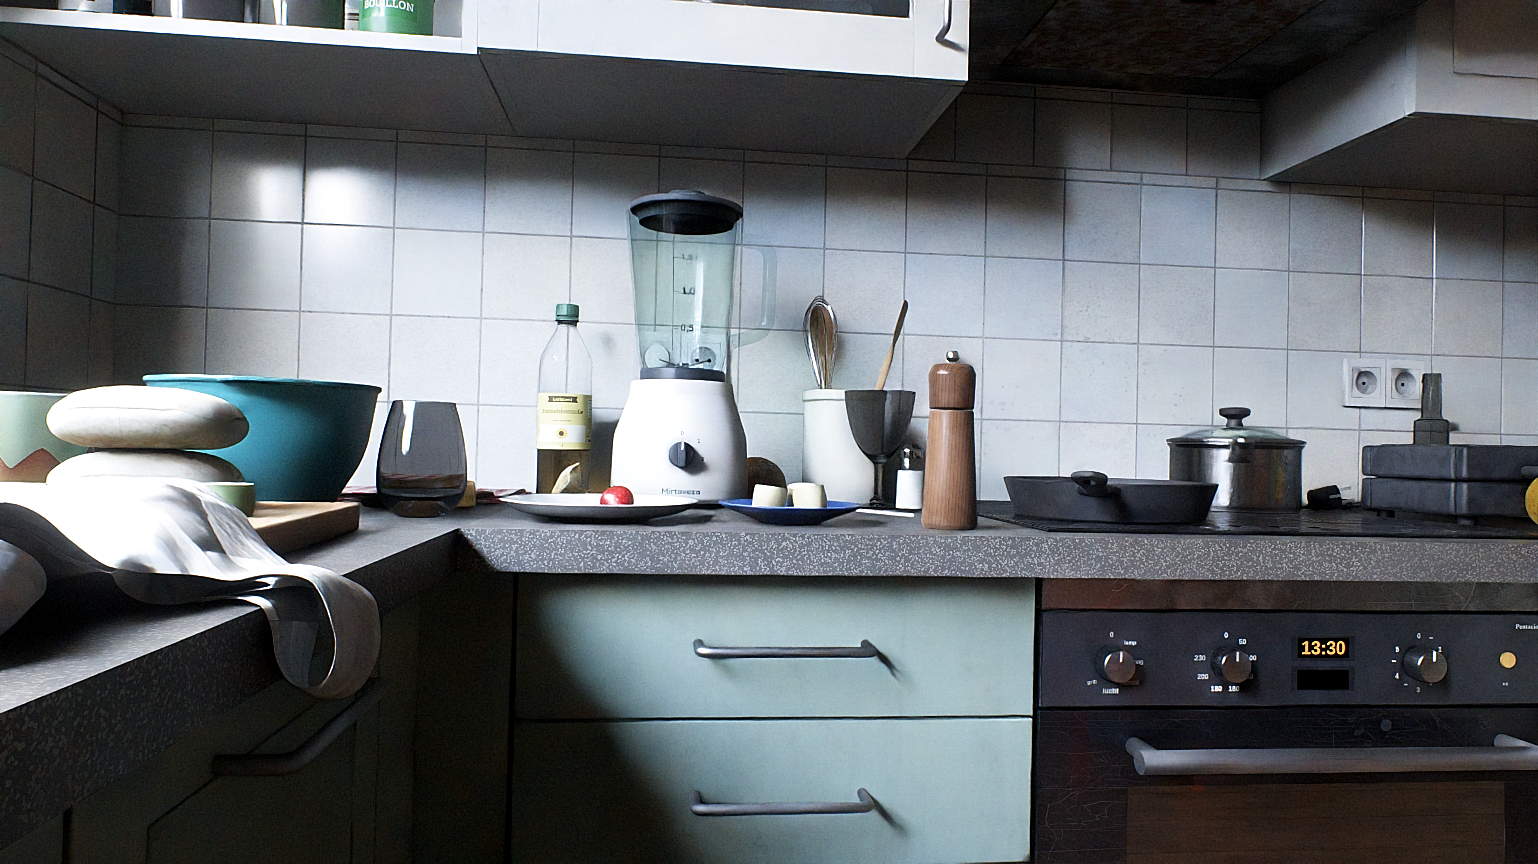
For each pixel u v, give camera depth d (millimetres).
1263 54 1413
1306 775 968
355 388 943
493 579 882
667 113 1338
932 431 962
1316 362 1590
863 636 919
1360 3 1249
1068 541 902
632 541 857
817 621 915
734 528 907
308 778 605
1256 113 1586
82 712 297
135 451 670
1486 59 1277
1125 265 1556
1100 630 945
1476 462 1214
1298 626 969
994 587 934
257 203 1408
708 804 866
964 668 930
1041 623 940
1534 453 1230
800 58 1174
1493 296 1628
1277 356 1583
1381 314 1605
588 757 889
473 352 1440
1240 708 965
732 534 867
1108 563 906
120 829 393
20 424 820
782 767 909
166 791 429
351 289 1421
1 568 320
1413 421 1609
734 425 1213
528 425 1447
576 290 1458
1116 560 907
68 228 1268
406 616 830
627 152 1469
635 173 1470
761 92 1250
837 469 1348
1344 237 1599
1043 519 1063
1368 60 1349
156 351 1390
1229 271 1575
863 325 1507
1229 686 959
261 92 1295
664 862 896
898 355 1512
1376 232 1606
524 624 884
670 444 1165
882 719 923
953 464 947
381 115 1375
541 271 1452
